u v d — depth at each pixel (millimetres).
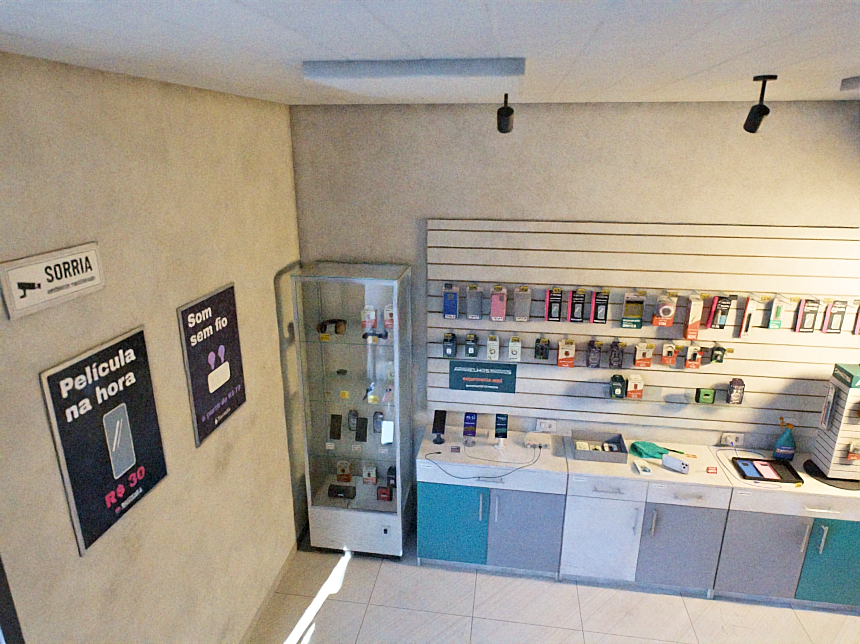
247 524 2820
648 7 918
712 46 1270
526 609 3094
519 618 3035
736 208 2902
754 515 2953
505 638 2911
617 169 2932
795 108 2726
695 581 3128
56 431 1577
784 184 2834
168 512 2143
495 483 3084
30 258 1466
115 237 1787
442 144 3027
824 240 2868
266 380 2965
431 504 3239
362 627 2975
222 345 2471
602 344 3032
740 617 3046
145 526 2007
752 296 3002
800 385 3110
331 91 2336
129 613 1942
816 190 2820
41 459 1541
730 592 3170
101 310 1741
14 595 1475
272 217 2945
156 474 2042
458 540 3286
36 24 1062
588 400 3326
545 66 1593
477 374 3381
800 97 2544
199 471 2349
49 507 1576
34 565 1534
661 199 2944
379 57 1439
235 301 2572
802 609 3100
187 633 2315
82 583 1715
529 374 3333
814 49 1303
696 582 3129
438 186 3098
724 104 2767
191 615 2339
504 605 3121
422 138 3034
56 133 1540
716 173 2866
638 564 3150
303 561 3446
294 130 3125
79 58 1470
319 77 1524
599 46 1275
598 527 3117
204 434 2357
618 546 3135
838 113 2705
